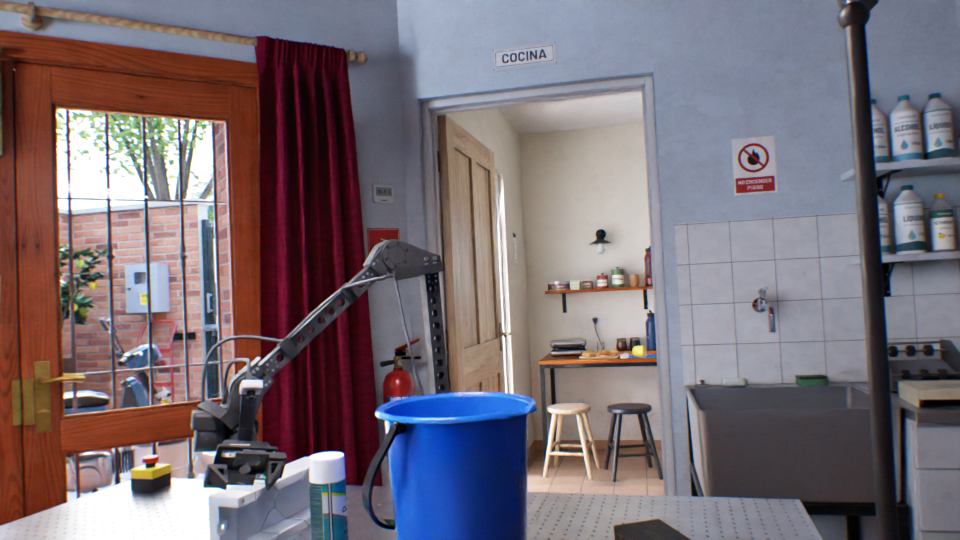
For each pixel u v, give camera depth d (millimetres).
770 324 2302
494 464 1070
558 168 5458
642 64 2636
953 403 1950
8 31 2130
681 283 2578
